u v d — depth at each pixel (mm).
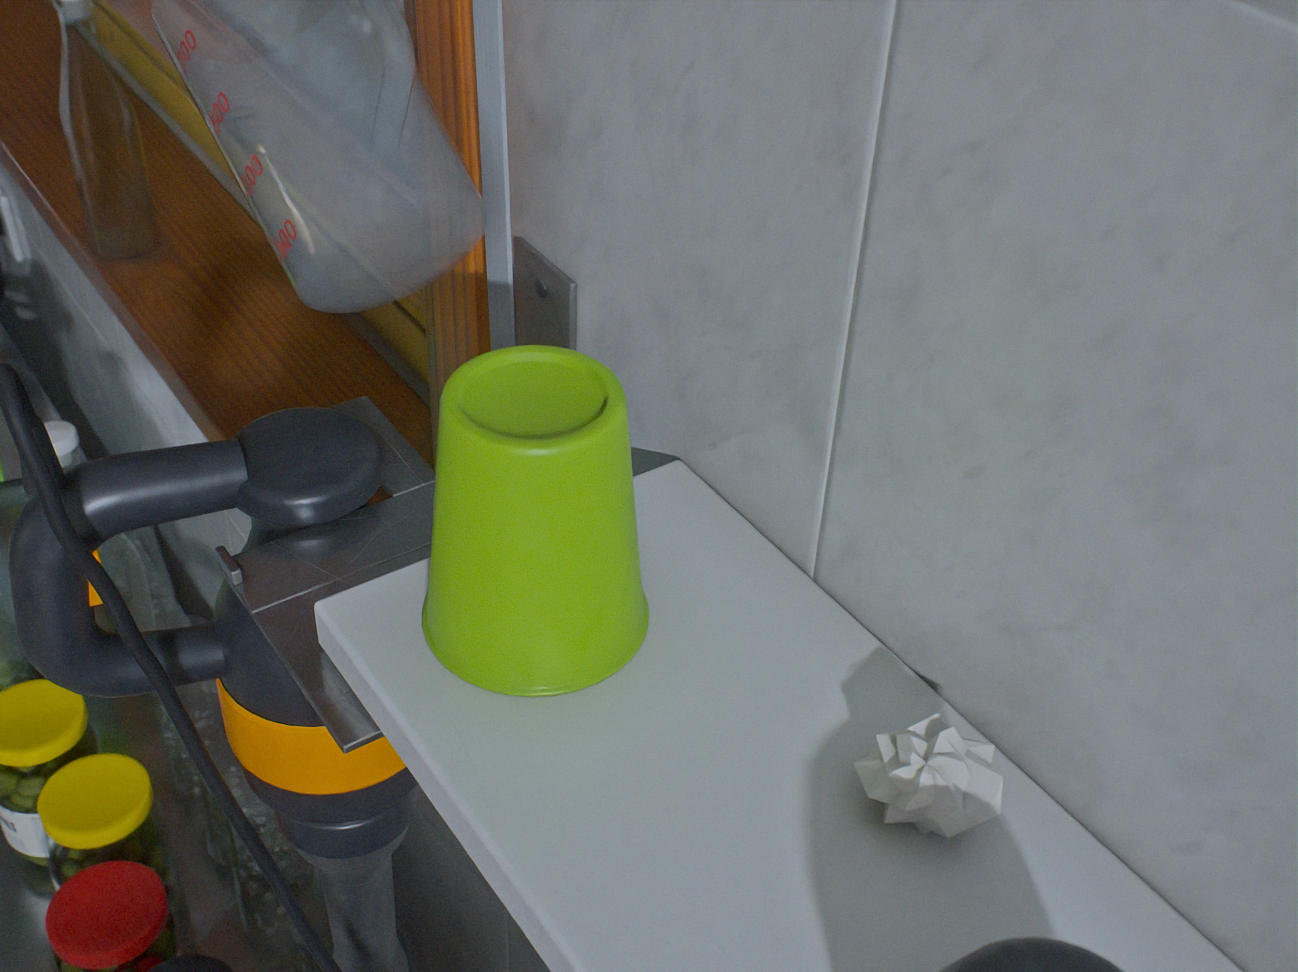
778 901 454
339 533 613
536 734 502
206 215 1483
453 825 490
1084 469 431
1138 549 424
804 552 570
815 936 445
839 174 479
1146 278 390
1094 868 469
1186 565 411
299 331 1331
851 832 475
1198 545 405
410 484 640
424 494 635
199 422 1259
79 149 1579
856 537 538
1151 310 392
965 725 513
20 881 1218
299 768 675
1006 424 452
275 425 636
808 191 495
